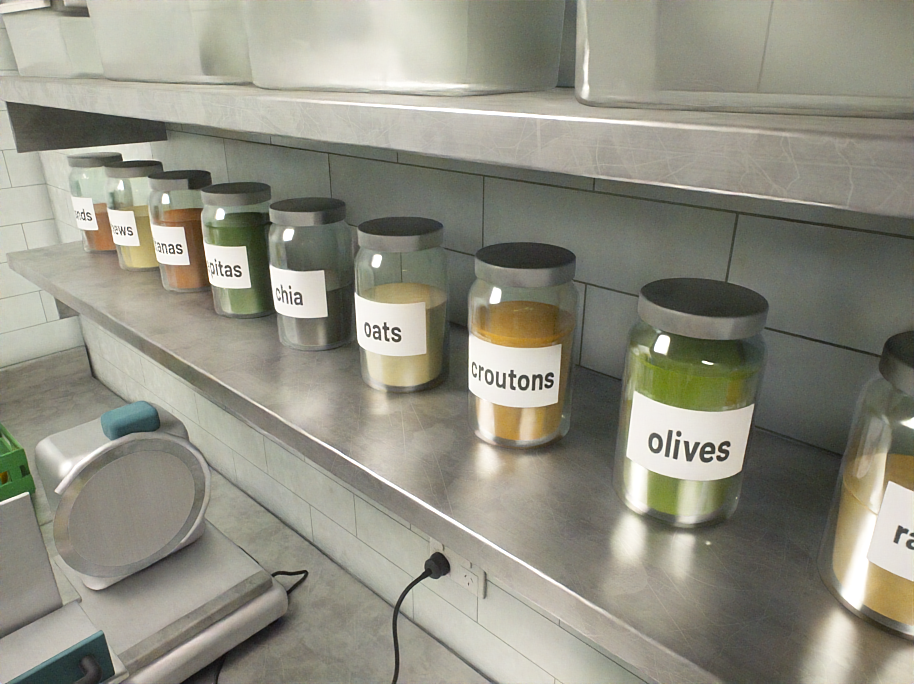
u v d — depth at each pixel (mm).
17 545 994
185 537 1208
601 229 691
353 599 1230
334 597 1235
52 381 2012
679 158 305
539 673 980
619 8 611
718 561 466
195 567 1201
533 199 740
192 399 1597
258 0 974
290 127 502
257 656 1112
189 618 1060
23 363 1948
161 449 1126
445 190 828
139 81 844
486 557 490
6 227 1838
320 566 1310
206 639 1060
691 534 492
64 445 1089
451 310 883
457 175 807
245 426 1434
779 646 398
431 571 1032
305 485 1321
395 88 644
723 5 551
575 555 472
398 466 575
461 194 811
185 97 597
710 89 577
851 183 261
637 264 675
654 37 597
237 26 1029
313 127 483
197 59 1137
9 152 1797
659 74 604
